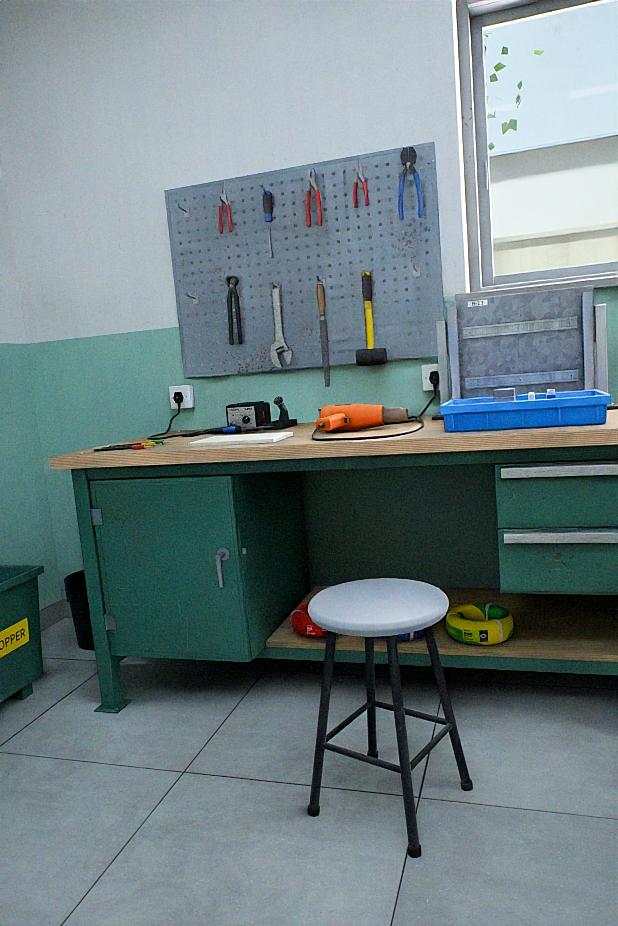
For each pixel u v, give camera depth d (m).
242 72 2.417
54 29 2.601
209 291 2.561
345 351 2.464
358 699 2.050
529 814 1.472
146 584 2.011
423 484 2.456
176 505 1.940
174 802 1.620
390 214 2.325
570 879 1.282
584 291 2.063
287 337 2.499
